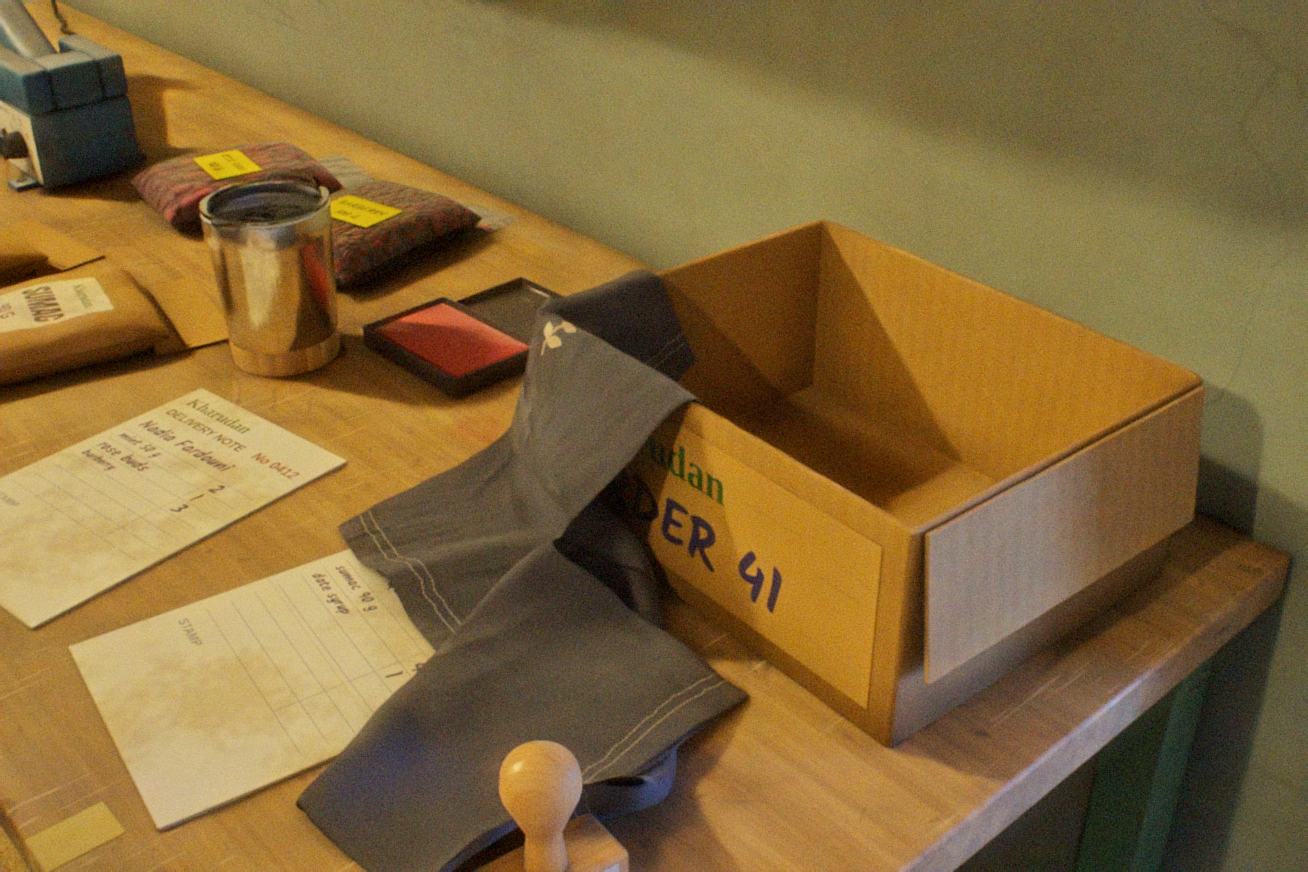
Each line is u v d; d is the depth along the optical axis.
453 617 0.722
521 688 0.671
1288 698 0.812
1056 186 0.812
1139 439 0.667
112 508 0.813
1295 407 0.747
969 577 0.611
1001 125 0.826
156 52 1.655
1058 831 0.995
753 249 0.845
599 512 0.726
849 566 0.621
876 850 0.592
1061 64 0.781
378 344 0.975
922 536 0.588
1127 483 0.672
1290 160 0.702
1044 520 0.635
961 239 0.878
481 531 0.791
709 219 1.049
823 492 0.619
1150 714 0.813
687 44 1.001
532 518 0.804
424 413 0.912
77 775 0.630
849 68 0.897
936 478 0.835
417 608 0.725
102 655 0.699
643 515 0.743
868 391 0.892
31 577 0.755
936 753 0.642
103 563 0.766
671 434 0.698
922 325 0.836
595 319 0.776
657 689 0.662
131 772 0.628
